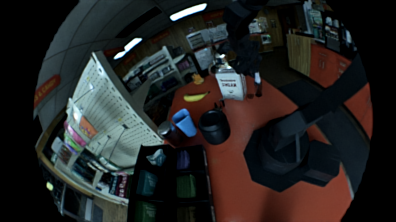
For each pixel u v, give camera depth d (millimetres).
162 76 1862
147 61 1870
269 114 331
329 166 88
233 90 426
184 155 312
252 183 209
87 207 777
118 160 683
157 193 213
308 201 97
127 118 409
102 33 724
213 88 620
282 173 168
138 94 455
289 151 153
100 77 254
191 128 374
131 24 1167
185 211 178
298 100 1215
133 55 3274
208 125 298
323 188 88
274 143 164
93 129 221
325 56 622
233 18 114
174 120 375
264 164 201
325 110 51
